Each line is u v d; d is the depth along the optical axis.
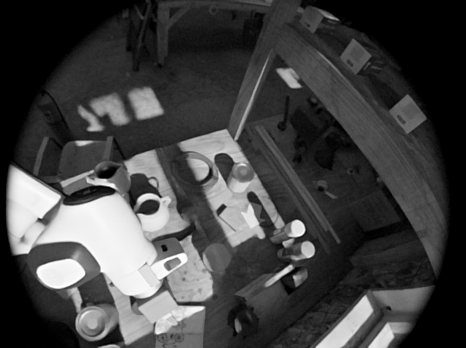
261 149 1.111
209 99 2.586
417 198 0.445
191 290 0.773
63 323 0.572
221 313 0.767
